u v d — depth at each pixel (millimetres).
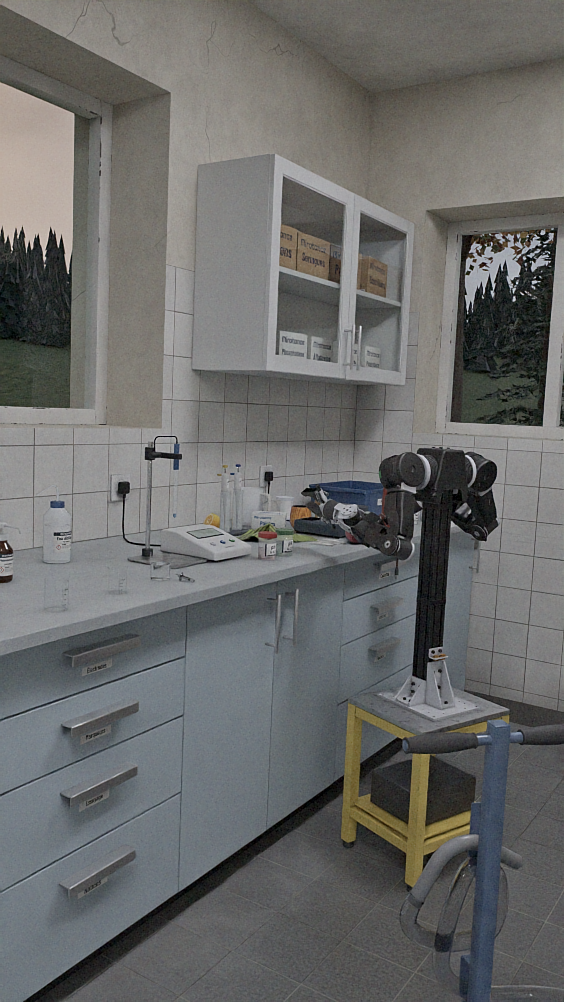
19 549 2401
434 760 2648
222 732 2221
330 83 3552
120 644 1807
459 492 2494
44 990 1885
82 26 2411
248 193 2783
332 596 2660
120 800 1907
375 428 3971
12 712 1620
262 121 3176
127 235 2888
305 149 3440
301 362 2972
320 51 3437
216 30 2904
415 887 1493
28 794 1674
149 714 1963
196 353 2948
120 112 2868
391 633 3066
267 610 2348
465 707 2470
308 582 2525
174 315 2862
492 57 3424
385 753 3306
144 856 1998
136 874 1979
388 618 3031
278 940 2115
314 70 3440
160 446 2866
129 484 2708
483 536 2640
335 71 3576
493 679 3735
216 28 2903
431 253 3857
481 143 3602
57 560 2223
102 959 2014
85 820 1817
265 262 2765
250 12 3052
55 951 1779
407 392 3868
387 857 2532
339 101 3626
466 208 3700
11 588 1916
